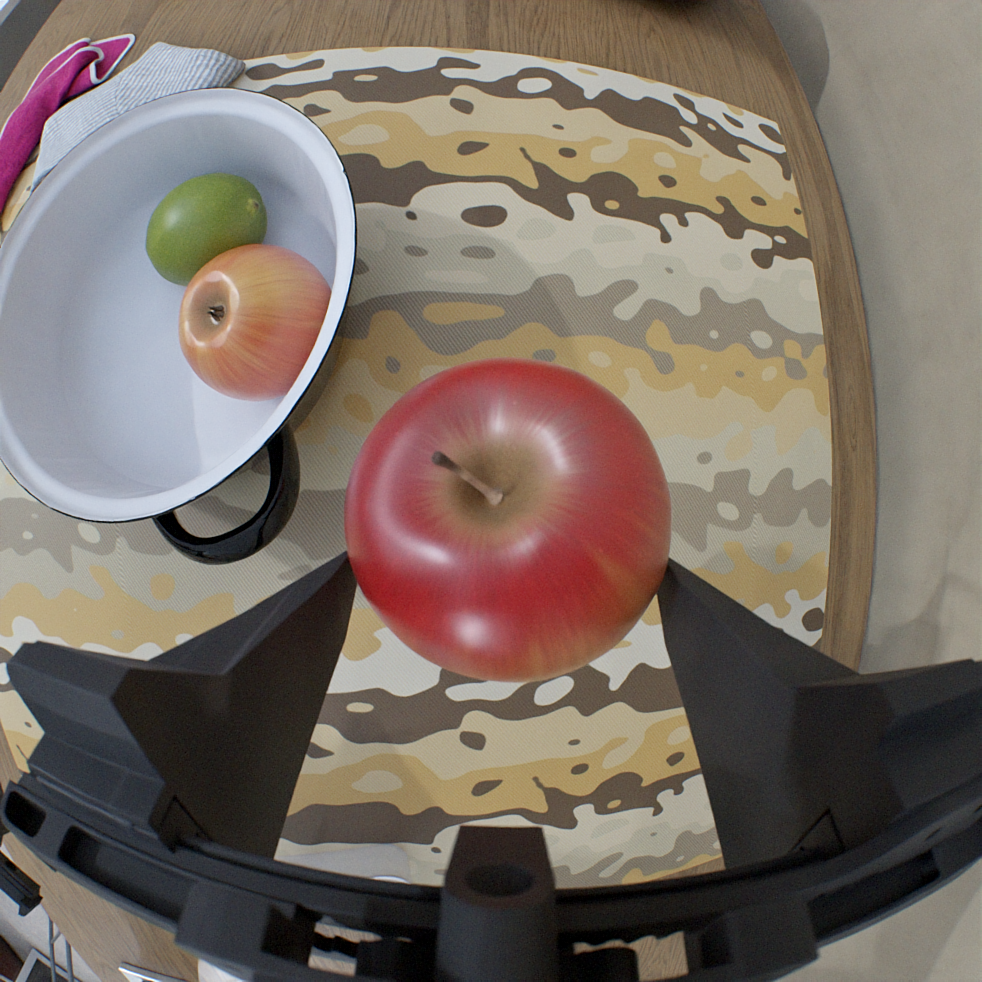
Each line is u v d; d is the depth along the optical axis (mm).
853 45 258
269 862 52
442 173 265
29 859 216
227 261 182
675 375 298
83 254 202
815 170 320
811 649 78
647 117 288
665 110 290
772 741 70
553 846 300
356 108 252
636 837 312
